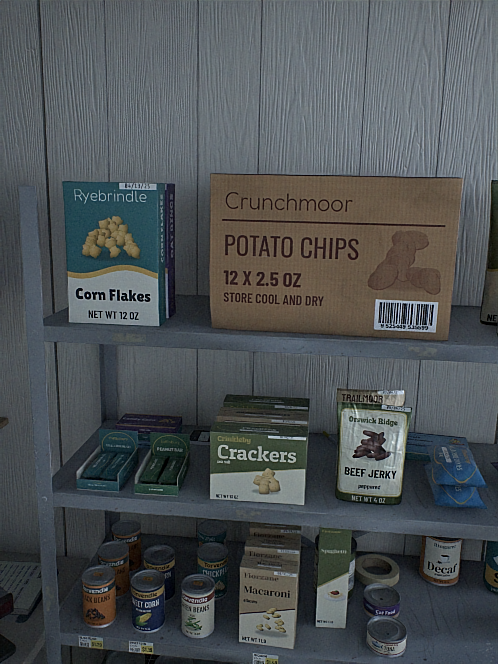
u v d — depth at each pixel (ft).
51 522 4.444
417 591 5.217
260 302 4.053
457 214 3.754
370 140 5.047
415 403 5.483
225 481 4.316
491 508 4.306
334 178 3.814
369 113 5.003
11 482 6.126
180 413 5.760
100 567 4.851
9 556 6.162
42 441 4.311
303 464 4.230
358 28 4.876
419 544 5.771
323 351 3.952
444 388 5.423
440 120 4.959
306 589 5.213
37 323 4.123
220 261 4.033
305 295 4.000
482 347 3.831
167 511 4.329
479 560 5.738
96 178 5.371
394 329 3.960
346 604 4.708
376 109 4.990
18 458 6.059
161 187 4.056
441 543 5.217
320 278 3.963
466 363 5.353
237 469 4.285
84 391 5.822
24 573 5.747
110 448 4.889
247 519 4.272
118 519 6.007
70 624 4.742
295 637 4.643
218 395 5.678
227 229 3.981
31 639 5.047
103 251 4.103
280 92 5.046
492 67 4.827
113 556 4.998
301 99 5.039
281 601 4.464
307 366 5.522
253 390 5.631
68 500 4.400
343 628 4.759
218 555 5.037
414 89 4.926
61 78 5.221
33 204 3.950
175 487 4.369
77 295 4.192
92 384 5.798
